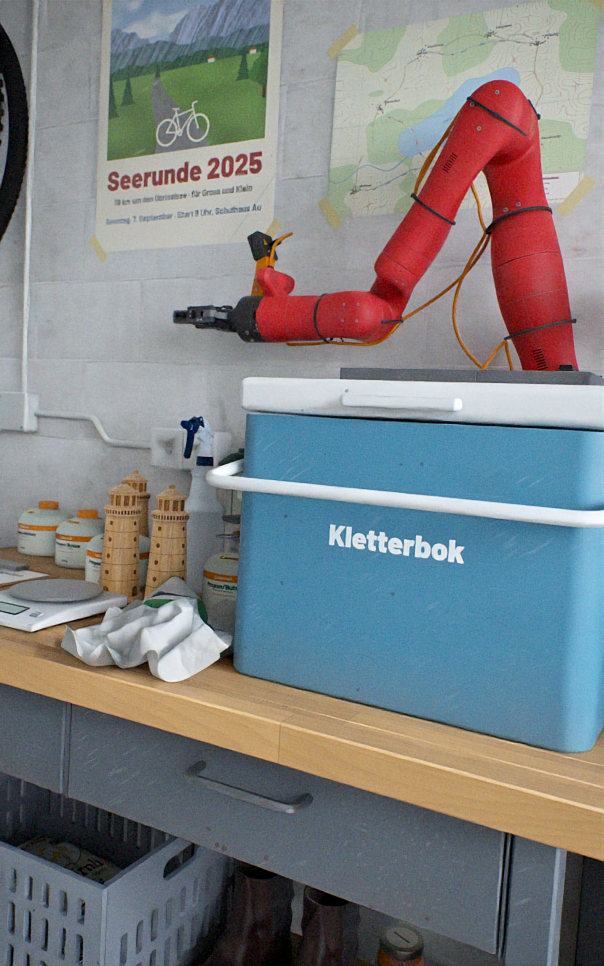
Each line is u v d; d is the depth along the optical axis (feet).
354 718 2.549
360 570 2.650
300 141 4.589
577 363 3.597
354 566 2.660
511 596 2.413
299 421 2.741
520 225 3.510
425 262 3.753
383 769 2.313
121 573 3.893
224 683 2.808
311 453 2.723
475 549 2.460
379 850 2.473
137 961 3.616
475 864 2.328
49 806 5.433
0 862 3.659
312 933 3.640
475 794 2.185
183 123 4.961
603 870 3.611
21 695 3.204
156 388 5.150
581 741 2.363
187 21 4.920
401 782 2.288
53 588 3.684
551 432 2.340
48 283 5.568
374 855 2.482
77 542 4.639
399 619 2.590
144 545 4.225
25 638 3.222
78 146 5.392
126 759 2.952
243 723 2.541
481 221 3.708
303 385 2.731
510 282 3.499
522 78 3.974
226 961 3.722
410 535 2.561
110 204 5.264
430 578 2.534
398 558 2.583
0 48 5.380
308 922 3.684
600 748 2.432
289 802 2.622
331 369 4.542
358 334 3.826
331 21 4.471
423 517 2.537
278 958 3.961
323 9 4.491
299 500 2.752
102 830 4.860
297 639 2.776
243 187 4.770
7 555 4.975
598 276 3.847
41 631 3.334
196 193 4.934
